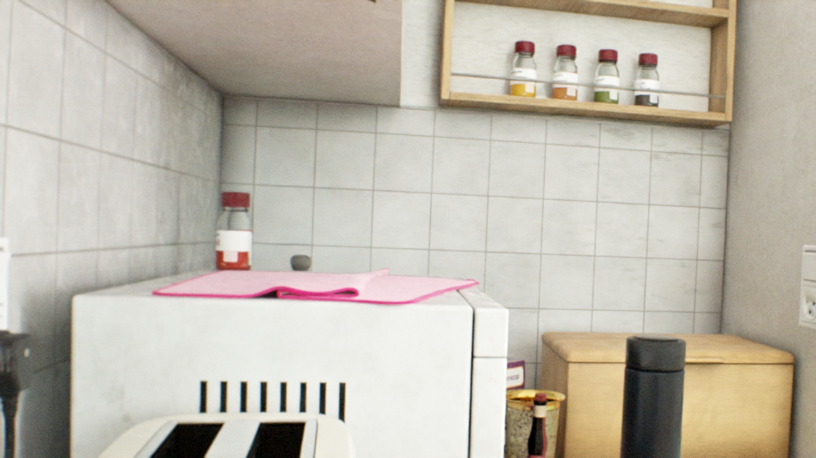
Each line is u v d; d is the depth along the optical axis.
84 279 0.741
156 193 0.961
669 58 1.486
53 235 0.668
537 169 1.430
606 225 1.461
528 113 1.430
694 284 1.503
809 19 1.219
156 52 0.931
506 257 1.423
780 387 1.209
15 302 0.601
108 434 0.622
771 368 1.205
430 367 0.677
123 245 0.848
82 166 0.725
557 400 1.114
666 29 1.483
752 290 1.390
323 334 0.657
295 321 0.651
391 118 1.371
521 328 1.434
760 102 1.383
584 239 1.453
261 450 0.548
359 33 0.866
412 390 0.674
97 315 0.617
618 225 1.466
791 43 1.276
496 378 0.690
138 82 0.873
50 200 0.659
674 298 1.495
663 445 0.812
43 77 0.633
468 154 1.402
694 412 1.182
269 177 1.330
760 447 1.206
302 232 1.345
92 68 0.737
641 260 1.479
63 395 0.699
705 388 1.184
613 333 1.367
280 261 1.339
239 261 1.015
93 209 0.757
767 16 1.364
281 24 0.835
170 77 0.995
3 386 0.525
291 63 1.037
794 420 1.224
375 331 0.666
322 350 0.657
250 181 1.323
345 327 0.660
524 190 1.426
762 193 1.365
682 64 1.492
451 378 0.681
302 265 1.217
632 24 1.468
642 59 1.424
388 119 1.370
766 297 1.336
